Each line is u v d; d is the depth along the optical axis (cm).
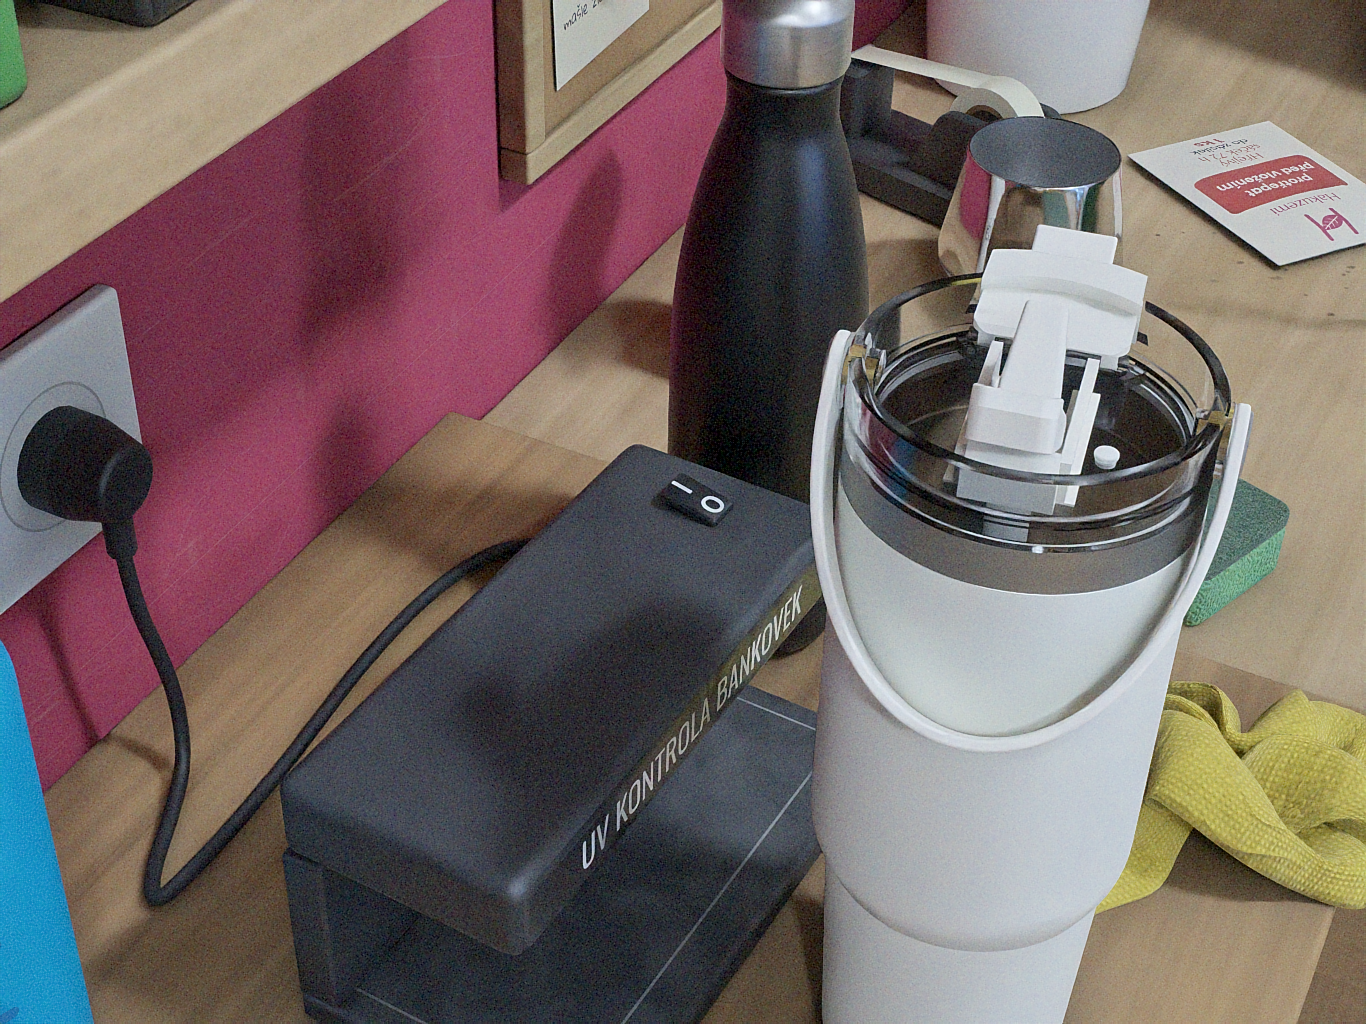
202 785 73.5
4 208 27.6
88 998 64.0
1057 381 48.3
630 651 63.9
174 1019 65.4
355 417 85.5
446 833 57.8
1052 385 48.3
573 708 61.9
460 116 85.8
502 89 87.6
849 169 69.1
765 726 74.9
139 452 65.9
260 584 82.7
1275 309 104.2
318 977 63.8
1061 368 48.4
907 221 110.3
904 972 58.7
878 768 54.1
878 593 51.1
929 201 109.3
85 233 29.2
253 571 81.9
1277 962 68.3
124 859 70.7
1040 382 48.4
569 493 87.5
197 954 67.5
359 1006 64.5
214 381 75.6
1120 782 54.1
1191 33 129.7
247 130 32.0
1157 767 69.5
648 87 101.4
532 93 87.5
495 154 89.5
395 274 84.9
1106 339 51.7
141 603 69.4
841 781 55.9
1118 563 48.5
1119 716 52.1
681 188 108.7
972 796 52.9
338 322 82.1
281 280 77.5
